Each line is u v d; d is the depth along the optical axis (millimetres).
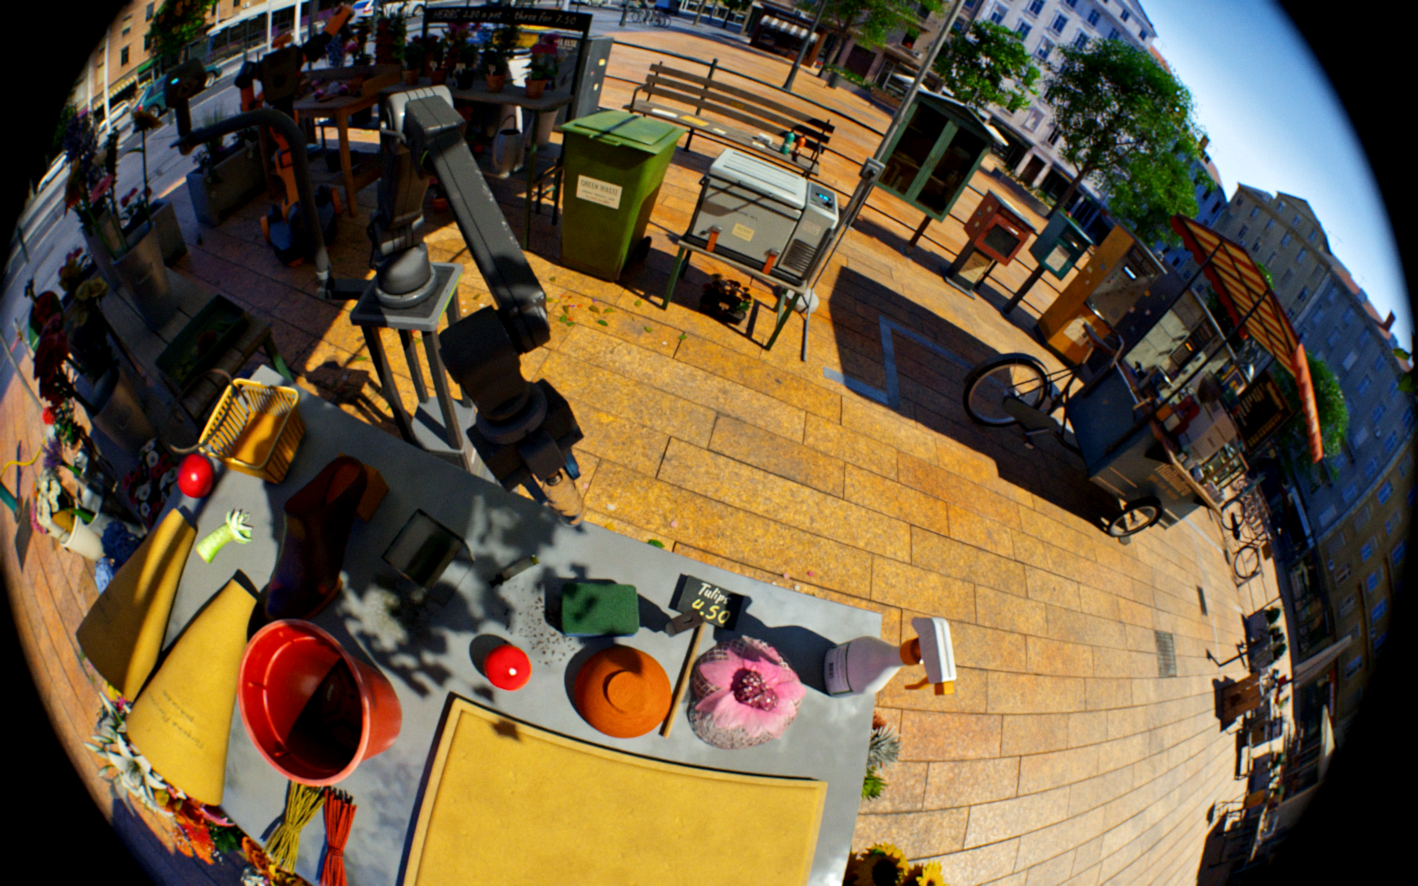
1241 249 1002
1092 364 3958
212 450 420
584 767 394
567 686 462
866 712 535
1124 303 3187
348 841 233
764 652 558
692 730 470
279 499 444
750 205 1749
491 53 1717
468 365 304
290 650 282
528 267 319
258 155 1724
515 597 507
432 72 1528
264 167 1729
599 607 505
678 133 1853
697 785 413
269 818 188
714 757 455
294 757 212
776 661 530
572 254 2169
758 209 1755
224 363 571
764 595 610
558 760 391
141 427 483
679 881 328
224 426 450
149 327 494
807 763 473
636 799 386
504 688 411
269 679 248
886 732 766
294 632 277
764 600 605
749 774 450
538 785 365
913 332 2988
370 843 246
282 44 870
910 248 3863
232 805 162
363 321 638
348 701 344
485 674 416
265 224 1599
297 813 211
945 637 395
